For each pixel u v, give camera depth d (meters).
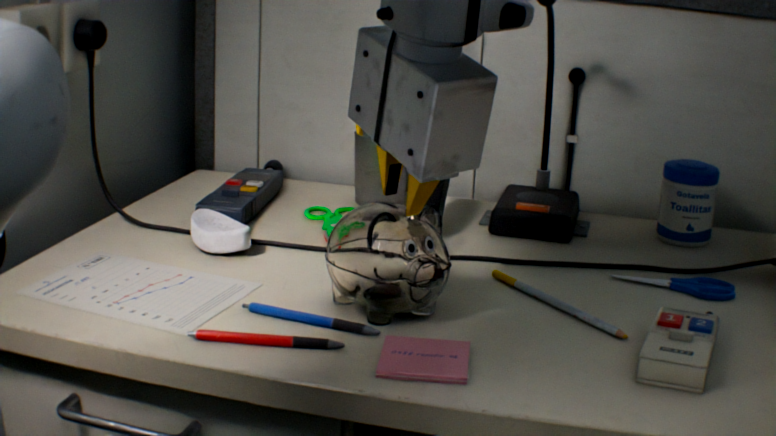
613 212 1.315
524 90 1.304
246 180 1.288
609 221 1.269
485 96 0.802
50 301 0.921
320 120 1.392
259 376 0.798
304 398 0.791
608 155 1.296
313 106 1.389
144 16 1.346
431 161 0.807
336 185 1.386
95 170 1.272
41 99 0.459
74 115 1.203
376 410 0.776
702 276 1.073
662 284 1.034
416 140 0.805
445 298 0.985
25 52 0.455
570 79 1.271
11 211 0.491
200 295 0.960
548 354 0.861
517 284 1.013
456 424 0.760
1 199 0.464
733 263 1.120
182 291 0.968
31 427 0.916
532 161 1.327
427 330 0.905
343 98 1.374
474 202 1.330
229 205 1.174
